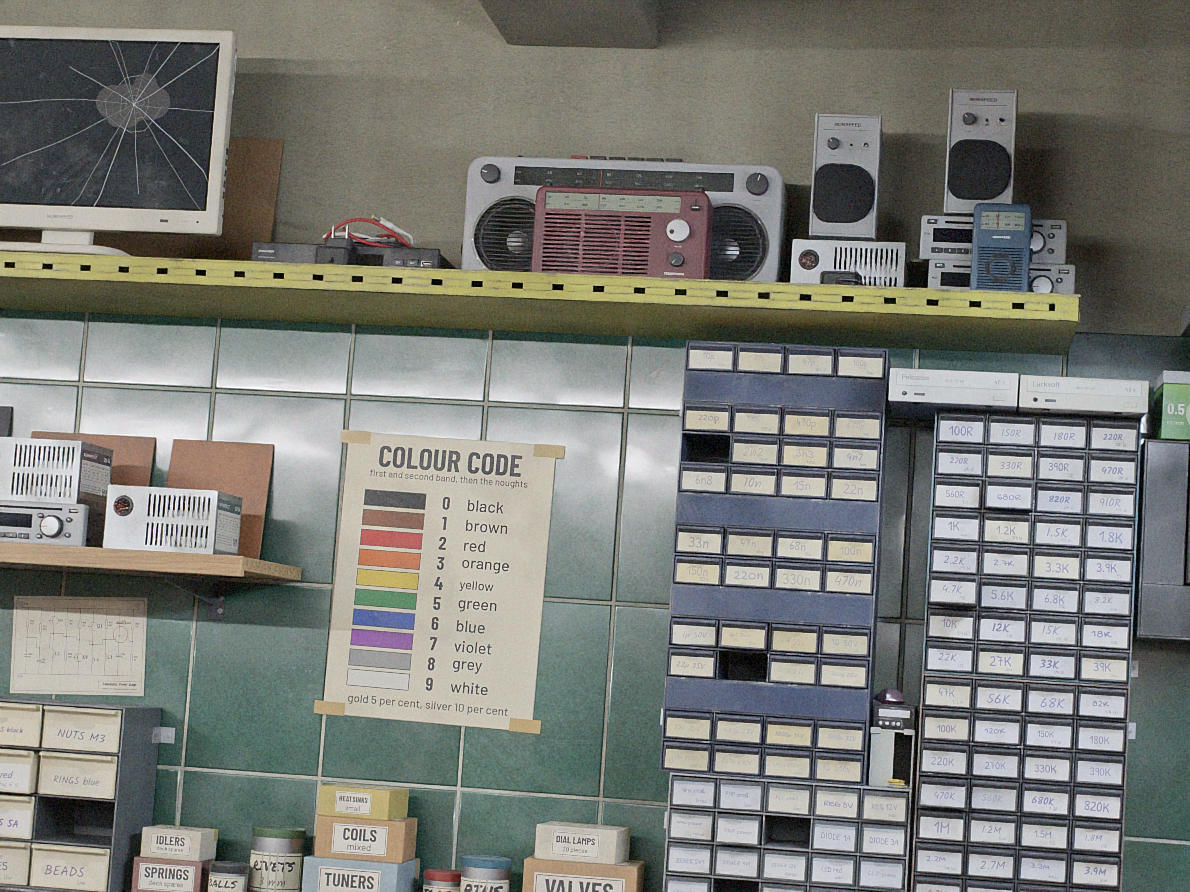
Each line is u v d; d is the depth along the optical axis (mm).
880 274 3112
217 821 3307
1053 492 3029
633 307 3030
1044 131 3244
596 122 3338
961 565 3036
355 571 3313
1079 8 3255
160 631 3348
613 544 3266
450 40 3383
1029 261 3001
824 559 3066
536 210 3092
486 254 3185
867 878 3008
